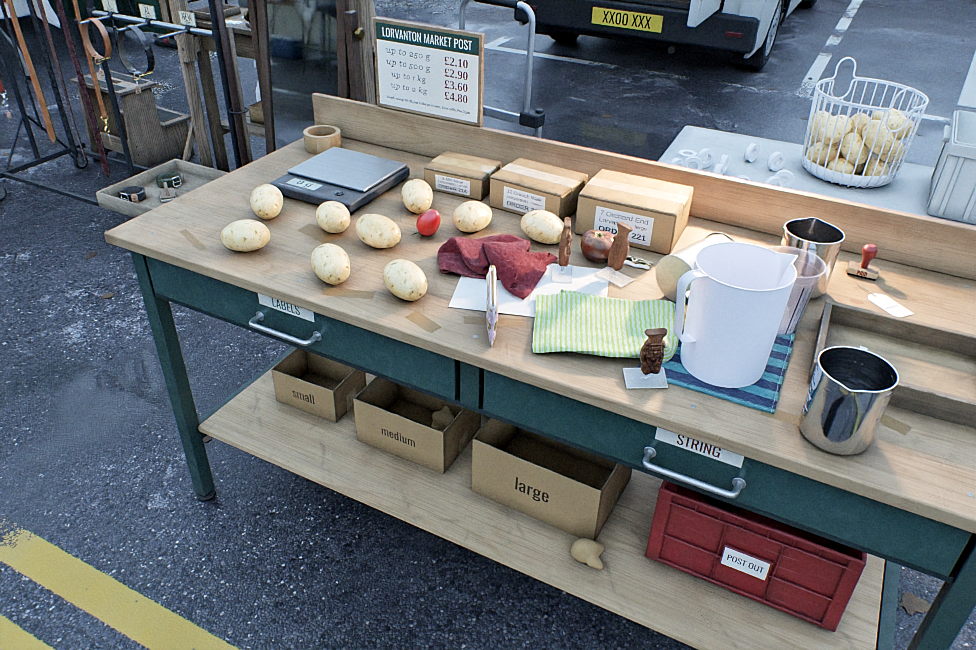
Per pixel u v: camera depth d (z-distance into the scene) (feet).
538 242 5.541
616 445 4.341
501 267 4.950
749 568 5.133
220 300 5.400
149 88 12.707
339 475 6.180
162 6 11.535
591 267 5.256
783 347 4.496
